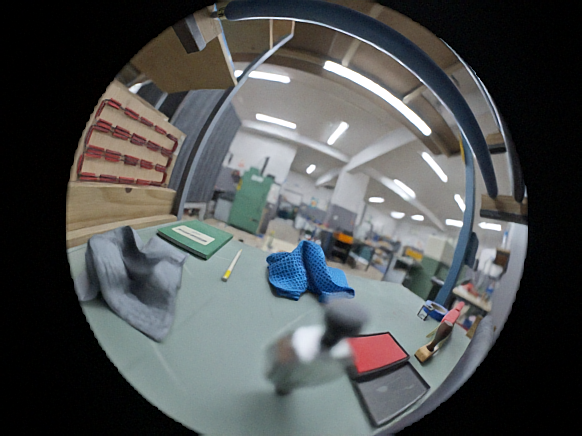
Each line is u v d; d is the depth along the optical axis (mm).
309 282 306
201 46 63
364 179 4495
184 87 296
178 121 529
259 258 368
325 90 1839
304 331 68
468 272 3052
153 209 272
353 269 3976
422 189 3602
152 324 61
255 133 4141
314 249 316
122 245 86
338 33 328
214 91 649
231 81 309
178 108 475
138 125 133
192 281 166
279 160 4345
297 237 6137
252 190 3763
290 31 278
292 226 9147
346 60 562
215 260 260
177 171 756
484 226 2050
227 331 116
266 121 3628
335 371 53
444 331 86
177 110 474
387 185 4443
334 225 4550
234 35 192
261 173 3984
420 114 745
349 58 530
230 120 1125
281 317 178
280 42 312
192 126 675
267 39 247
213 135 993
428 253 1995
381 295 356
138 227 201
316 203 9158
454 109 72
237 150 4148
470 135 80
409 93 590
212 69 229
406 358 91
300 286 258
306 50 586
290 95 2242
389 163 3417
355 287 377
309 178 8935
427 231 6907
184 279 159
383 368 83
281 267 277
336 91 1774
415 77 408
